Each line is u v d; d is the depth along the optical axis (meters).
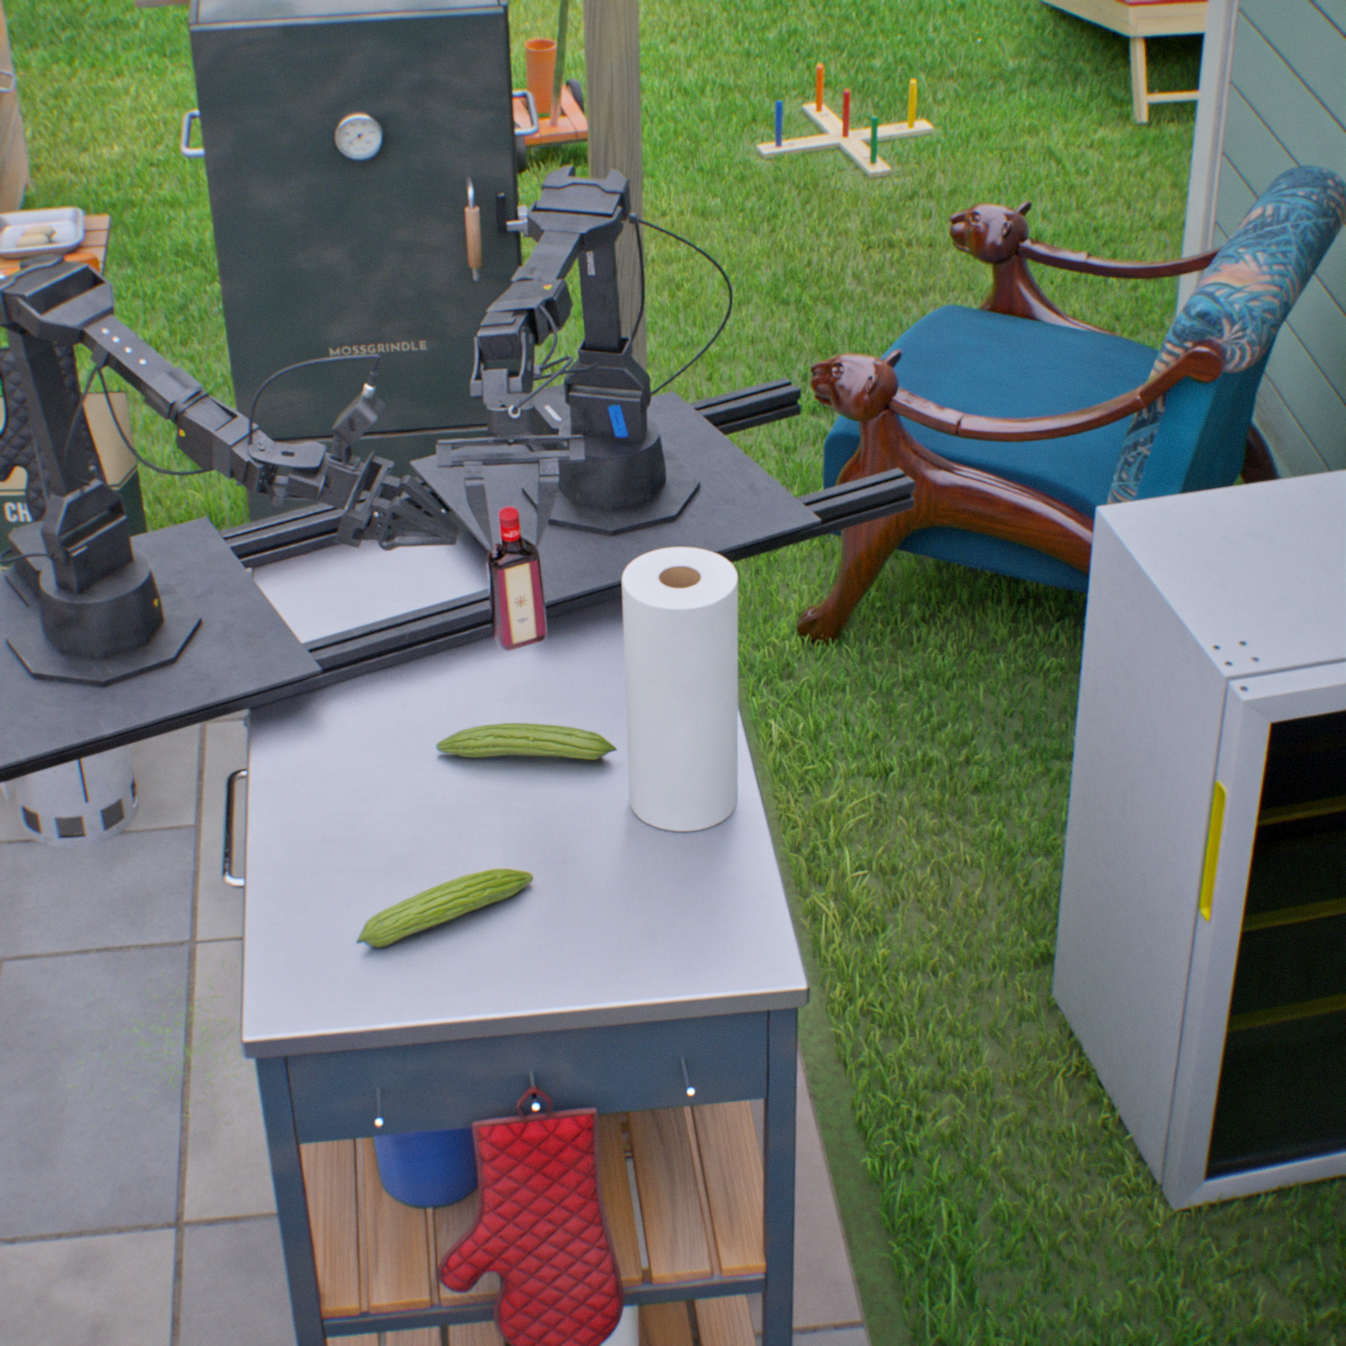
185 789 4.256
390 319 4.018
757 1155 2.853
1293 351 4.912
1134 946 3.421
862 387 4.224
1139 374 4.534
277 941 2.553
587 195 2.867
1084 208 6.102
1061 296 5.721
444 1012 2.463
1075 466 4.302
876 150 6.287
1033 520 4.271
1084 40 6.985
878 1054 3.709
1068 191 6.199
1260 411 5.134
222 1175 3.523
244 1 3.805
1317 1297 3.299
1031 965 3.834
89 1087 3.671
